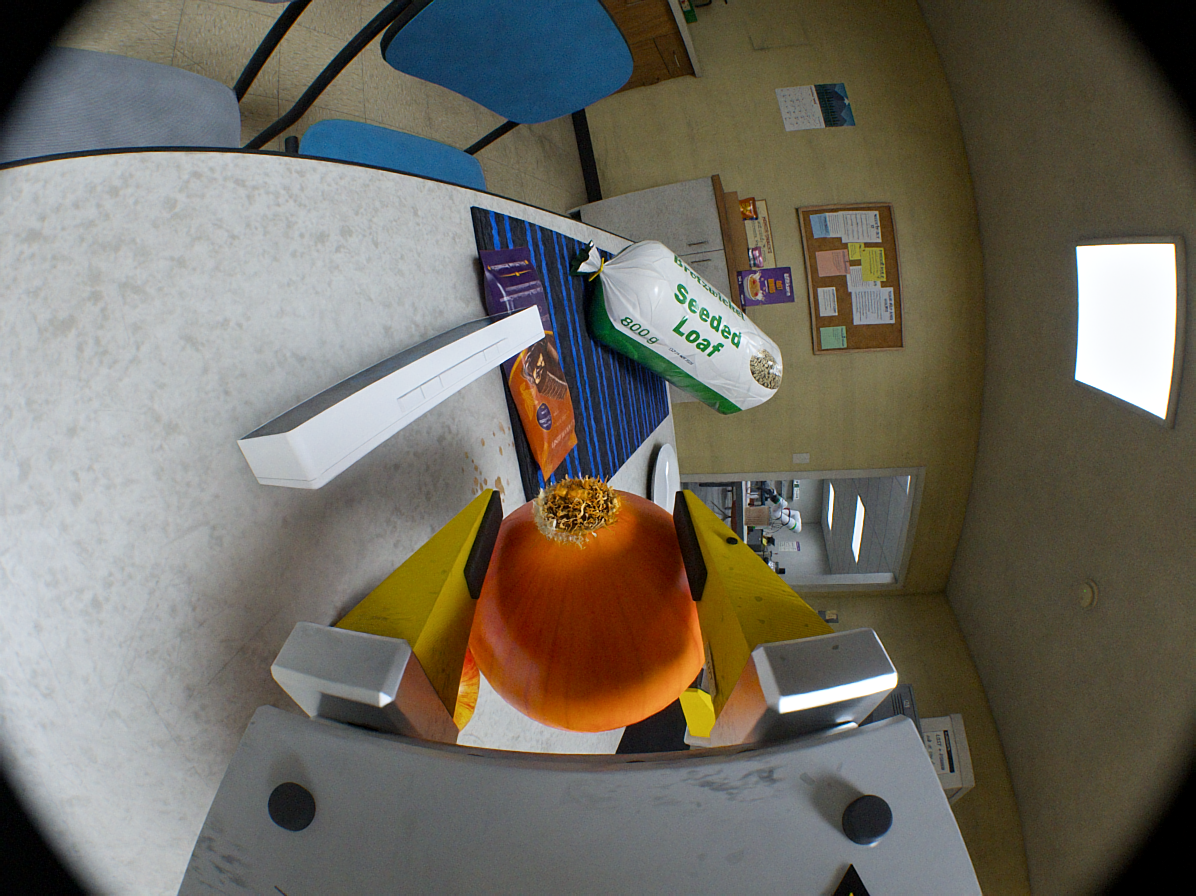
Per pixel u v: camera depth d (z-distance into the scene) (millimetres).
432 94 1069
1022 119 800
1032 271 1141
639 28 1329
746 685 53
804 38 1466
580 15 363
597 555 93
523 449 347
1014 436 1511
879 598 2545
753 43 1596
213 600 117
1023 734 975
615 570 93
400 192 219
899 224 1741
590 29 400
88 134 105
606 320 440
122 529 84
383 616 61
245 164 120
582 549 93
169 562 101
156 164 79
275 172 137
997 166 1144
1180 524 375
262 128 568
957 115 1292
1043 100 611
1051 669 938
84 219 57
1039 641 1089
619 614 88
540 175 1808
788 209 1972
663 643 89
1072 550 969
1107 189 501
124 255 78
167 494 104
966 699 1493
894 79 1370
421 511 242
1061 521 1073
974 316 1725
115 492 82
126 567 83
